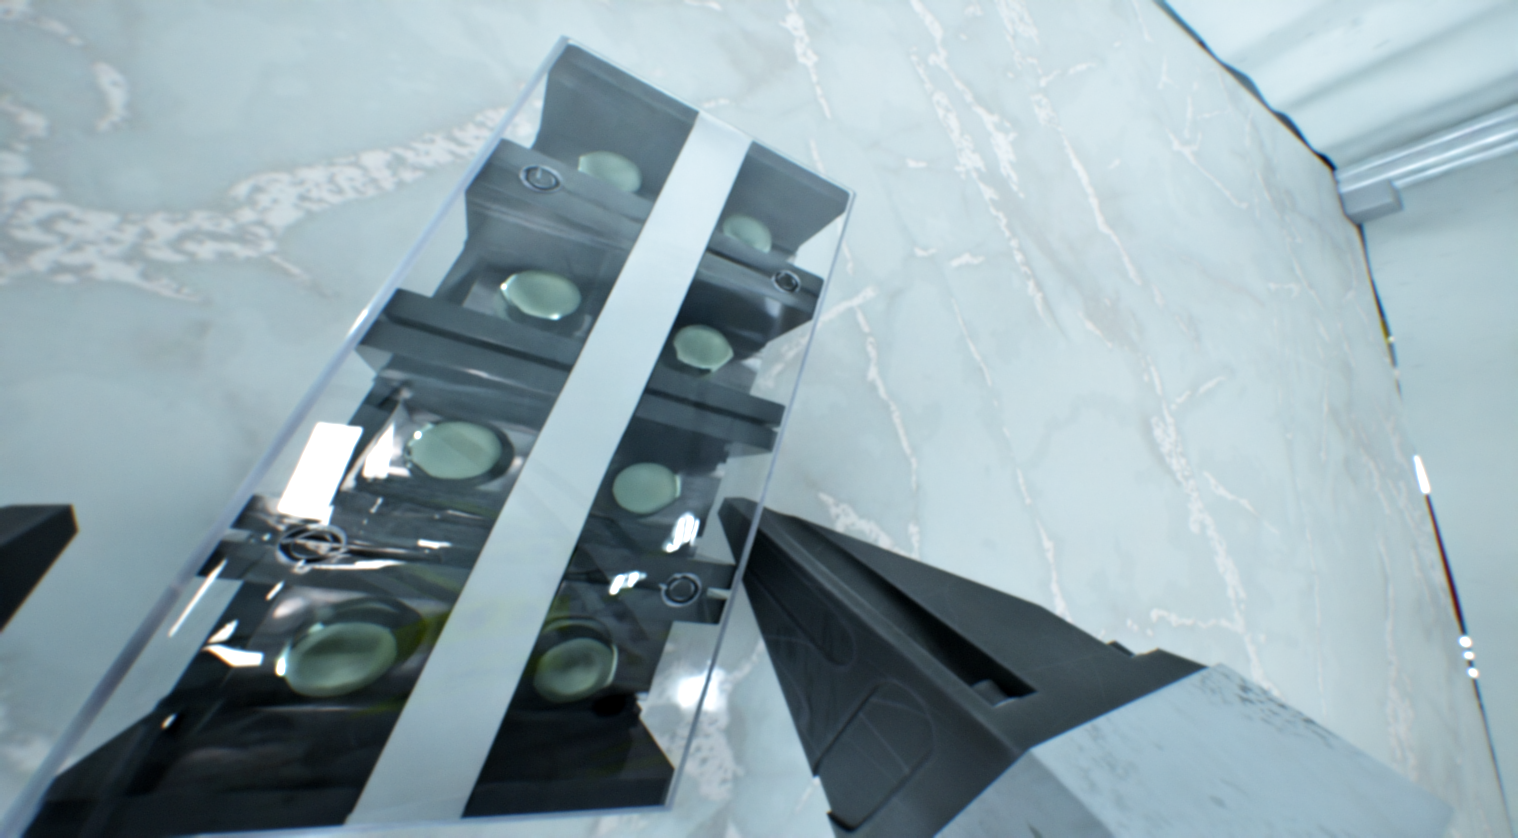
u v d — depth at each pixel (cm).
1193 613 19.2
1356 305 38.6
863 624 6.1
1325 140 41.7
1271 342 28.8
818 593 6.9
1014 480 16.0
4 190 7.2
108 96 8.0
